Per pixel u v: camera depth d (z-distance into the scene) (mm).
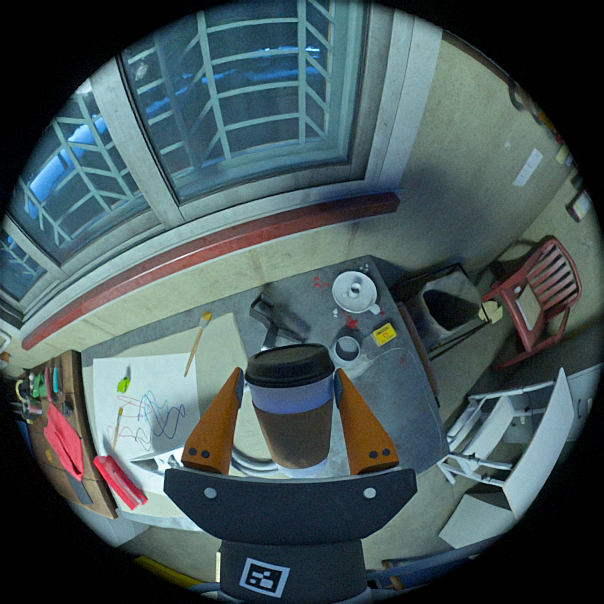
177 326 528
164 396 455
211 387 470
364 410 117
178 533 713
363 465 85
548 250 755
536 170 363
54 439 290
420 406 446
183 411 443
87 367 465
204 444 89
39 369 395
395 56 128
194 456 82
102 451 362
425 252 734
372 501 64
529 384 774
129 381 457
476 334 1274
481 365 1184
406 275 888
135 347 501
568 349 609
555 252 700
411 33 83
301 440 135
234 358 498
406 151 300
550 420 340
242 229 350
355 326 527
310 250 507
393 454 87
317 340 516
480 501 595
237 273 490
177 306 515
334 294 545
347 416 119
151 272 331
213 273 457
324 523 56
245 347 509
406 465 389
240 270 484
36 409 295
